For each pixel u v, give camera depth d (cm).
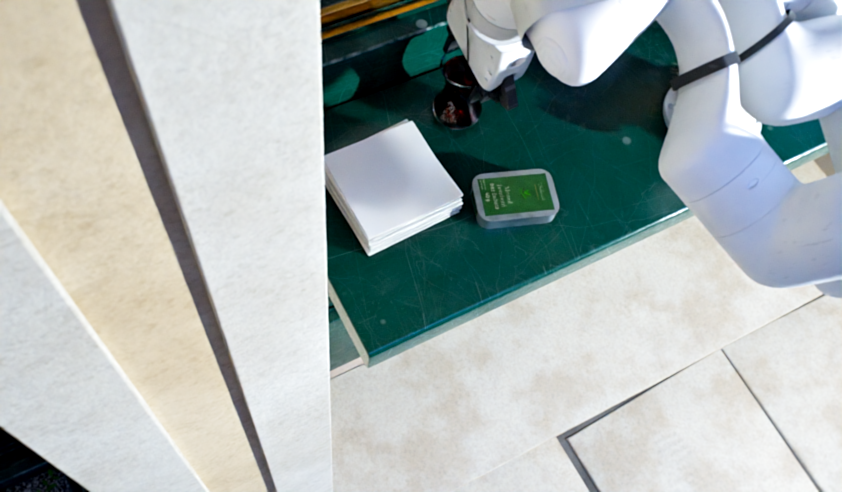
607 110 105.2
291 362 59.7
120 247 37.7
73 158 31.1
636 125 104.5
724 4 79.2
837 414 200.3
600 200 98.9
